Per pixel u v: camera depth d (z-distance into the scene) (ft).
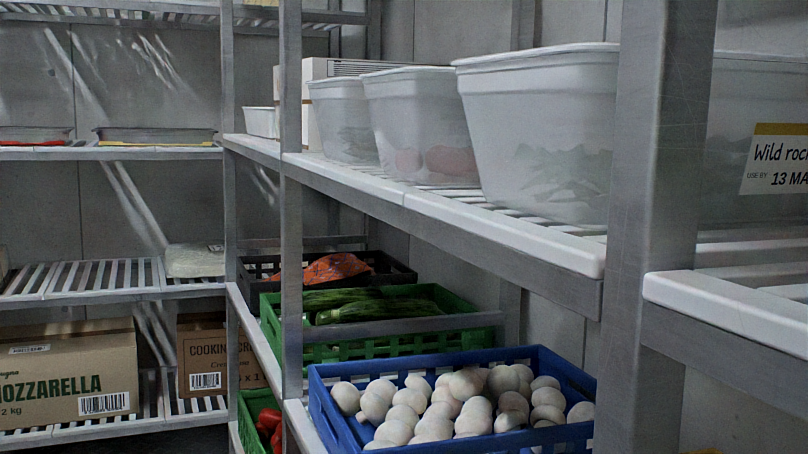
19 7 6.468
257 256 6.165
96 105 7.286
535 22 4.085
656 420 1.091
